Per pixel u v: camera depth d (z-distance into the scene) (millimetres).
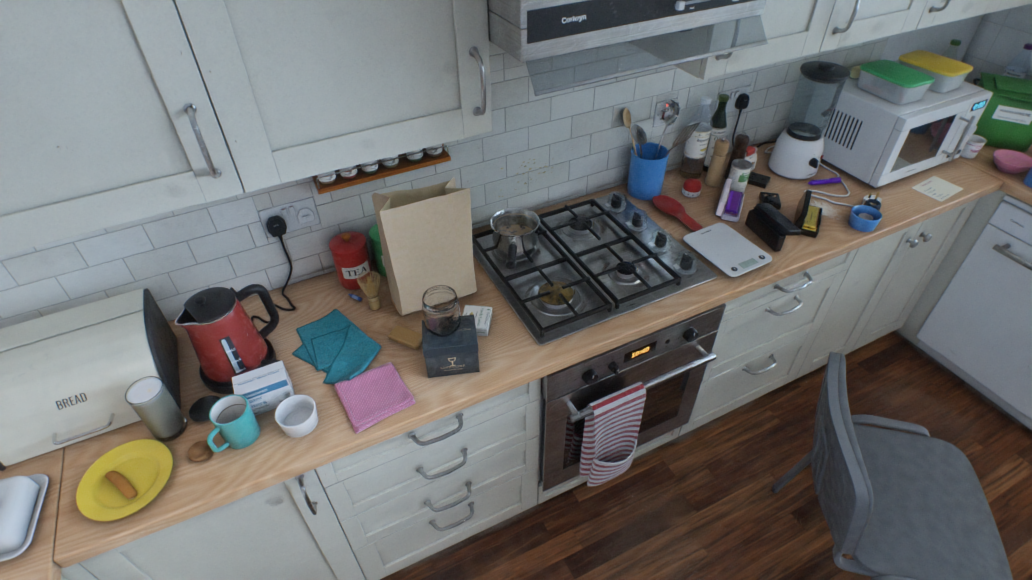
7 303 1355
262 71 1012
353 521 1528
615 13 1085
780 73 2059
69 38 862
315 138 1127
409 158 1554
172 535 1260
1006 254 2027
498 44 1125
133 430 1307
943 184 1991
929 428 2283
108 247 1384
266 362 1400
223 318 1281
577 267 1650
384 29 1061
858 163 1989
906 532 1504
